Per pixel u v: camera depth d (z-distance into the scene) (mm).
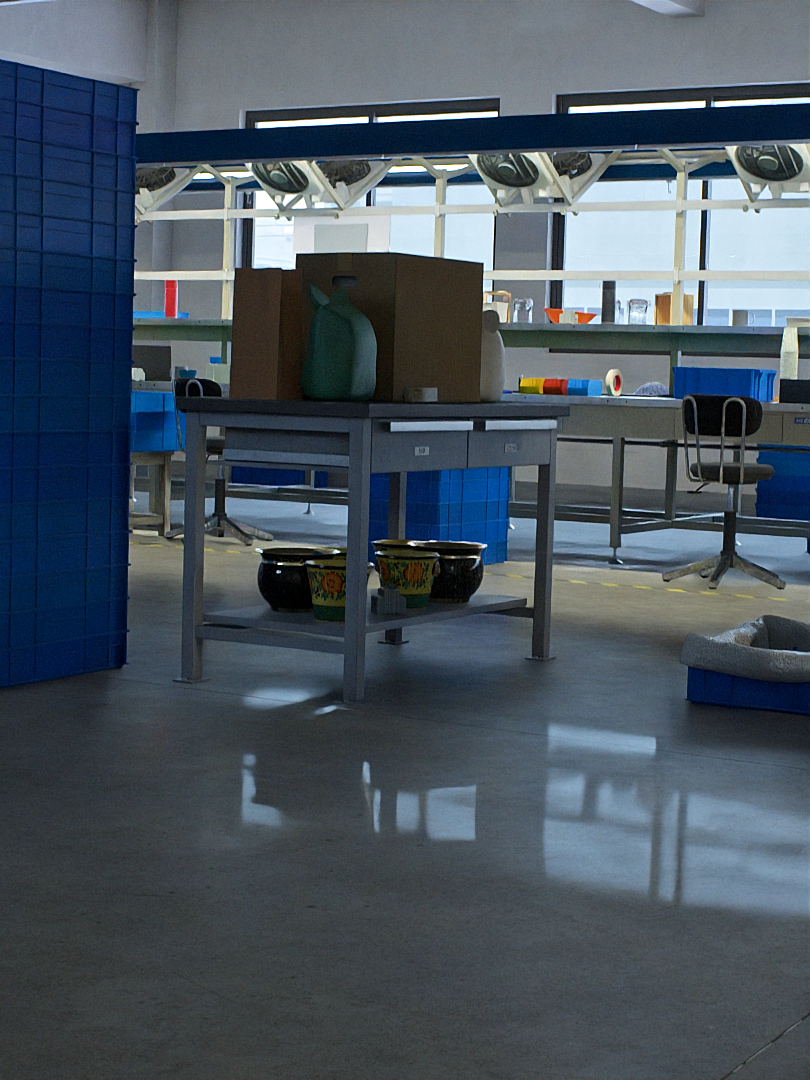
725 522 8238
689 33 12923
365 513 4976
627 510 10191
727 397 8003
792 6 12555
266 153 9860
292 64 14526
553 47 13433
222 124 14876
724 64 12811
